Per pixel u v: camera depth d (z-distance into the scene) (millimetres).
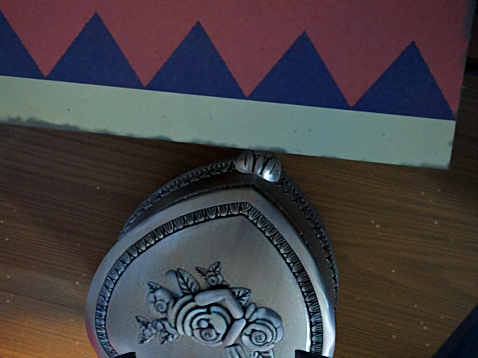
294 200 355
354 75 232
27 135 392
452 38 225
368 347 406
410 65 229
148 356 350
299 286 333
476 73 357
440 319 396
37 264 413
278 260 330
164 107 242
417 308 396
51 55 241
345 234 388
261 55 233
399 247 387
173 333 340
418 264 388
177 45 235
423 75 230
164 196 359
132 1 233
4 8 238
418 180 375
